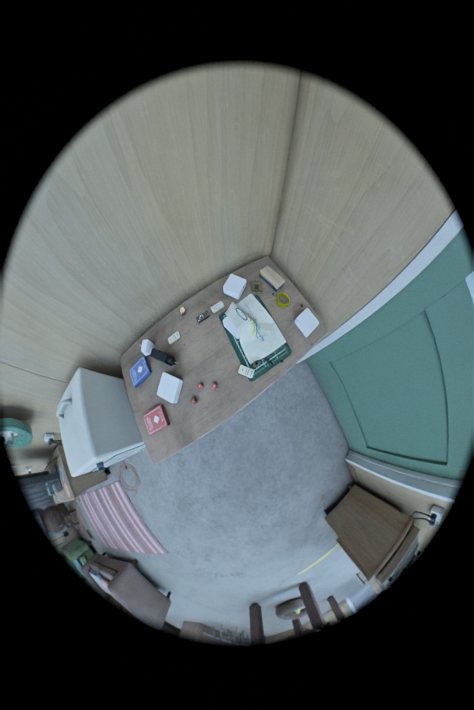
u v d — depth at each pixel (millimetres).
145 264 290
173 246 309
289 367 419
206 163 159
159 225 233
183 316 465
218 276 532
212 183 214
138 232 207
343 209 196
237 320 421
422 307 128
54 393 189
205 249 389
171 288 426
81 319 213
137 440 382
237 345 435
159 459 336
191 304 478
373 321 340
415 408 204
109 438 257
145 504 617
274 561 466
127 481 660
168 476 724
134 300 346
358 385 542
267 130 104
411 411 225
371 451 507
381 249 165
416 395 200
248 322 420
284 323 459
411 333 196
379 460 431
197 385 389
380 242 157
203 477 740
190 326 455
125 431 345
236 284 463
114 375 501
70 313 168
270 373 414
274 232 483
